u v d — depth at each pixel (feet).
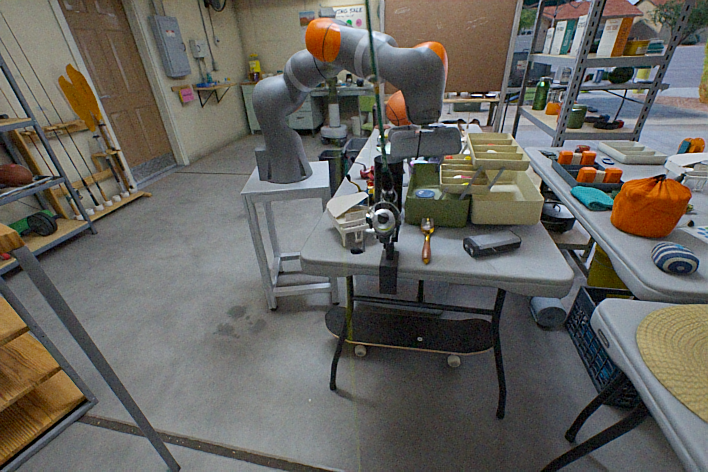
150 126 12.384
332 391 4.375
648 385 1.770
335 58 3.200
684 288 2.384
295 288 5.624
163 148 13.108
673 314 2.117
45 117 8.591
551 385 4.299
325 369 4.682
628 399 3.921
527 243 3.010
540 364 4.584
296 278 6.597
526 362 4.623
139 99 11.820
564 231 6.857
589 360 4.420
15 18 7.833
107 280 6.853
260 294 6.213
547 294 2.611
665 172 4.364
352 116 18.320
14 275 7.187
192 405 4.297
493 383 4.364
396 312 5.617
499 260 2.798
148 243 8.151
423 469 3.520
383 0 6.745
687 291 2.366
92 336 5.469
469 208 3.402
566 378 4.376
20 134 7.771
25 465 3.749
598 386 4.172
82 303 6.234
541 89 7.205
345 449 3.733
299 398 4.310
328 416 4.079
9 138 7.866
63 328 5.668
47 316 5.959
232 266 7.083
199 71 14.358
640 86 11.945
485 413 4.017
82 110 9.099
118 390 2.794
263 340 5.212
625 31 4.889
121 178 10.791
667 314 2.122
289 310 5.789
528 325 5.219
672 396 1.683
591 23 4.777
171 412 4.226
